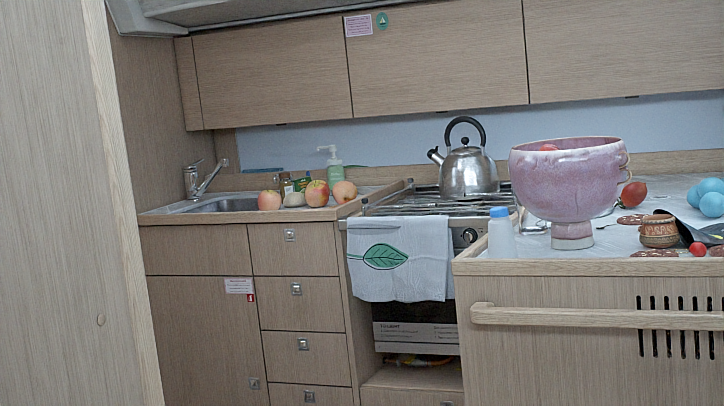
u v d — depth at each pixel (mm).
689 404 1670
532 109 2941
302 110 3094
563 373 1761
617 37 2618
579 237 1863
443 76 2860
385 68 2937
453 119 2763
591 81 2673
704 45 2525
